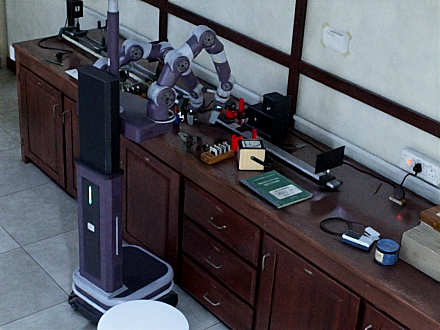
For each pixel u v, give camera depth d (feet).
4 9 22.956
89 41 17.646
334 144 13.668
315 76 13.514
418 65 11.832
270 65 14.463
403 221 11.569
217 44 11.793
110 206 12.209
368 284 10.422
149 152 13.982
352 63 12.870
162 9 16.570
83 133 12.074
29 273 14.773
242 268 12.525
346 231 11.250
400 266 10.551
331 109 13.513
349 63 12.922
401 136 12.440
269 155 13.201
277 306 12.040
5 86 22.469
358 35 12.618
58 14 20.462
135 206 14.748
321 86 13.564
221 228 12.594
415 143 12.253
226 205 12.512
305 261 11.273
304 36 13.584
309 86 13.797
